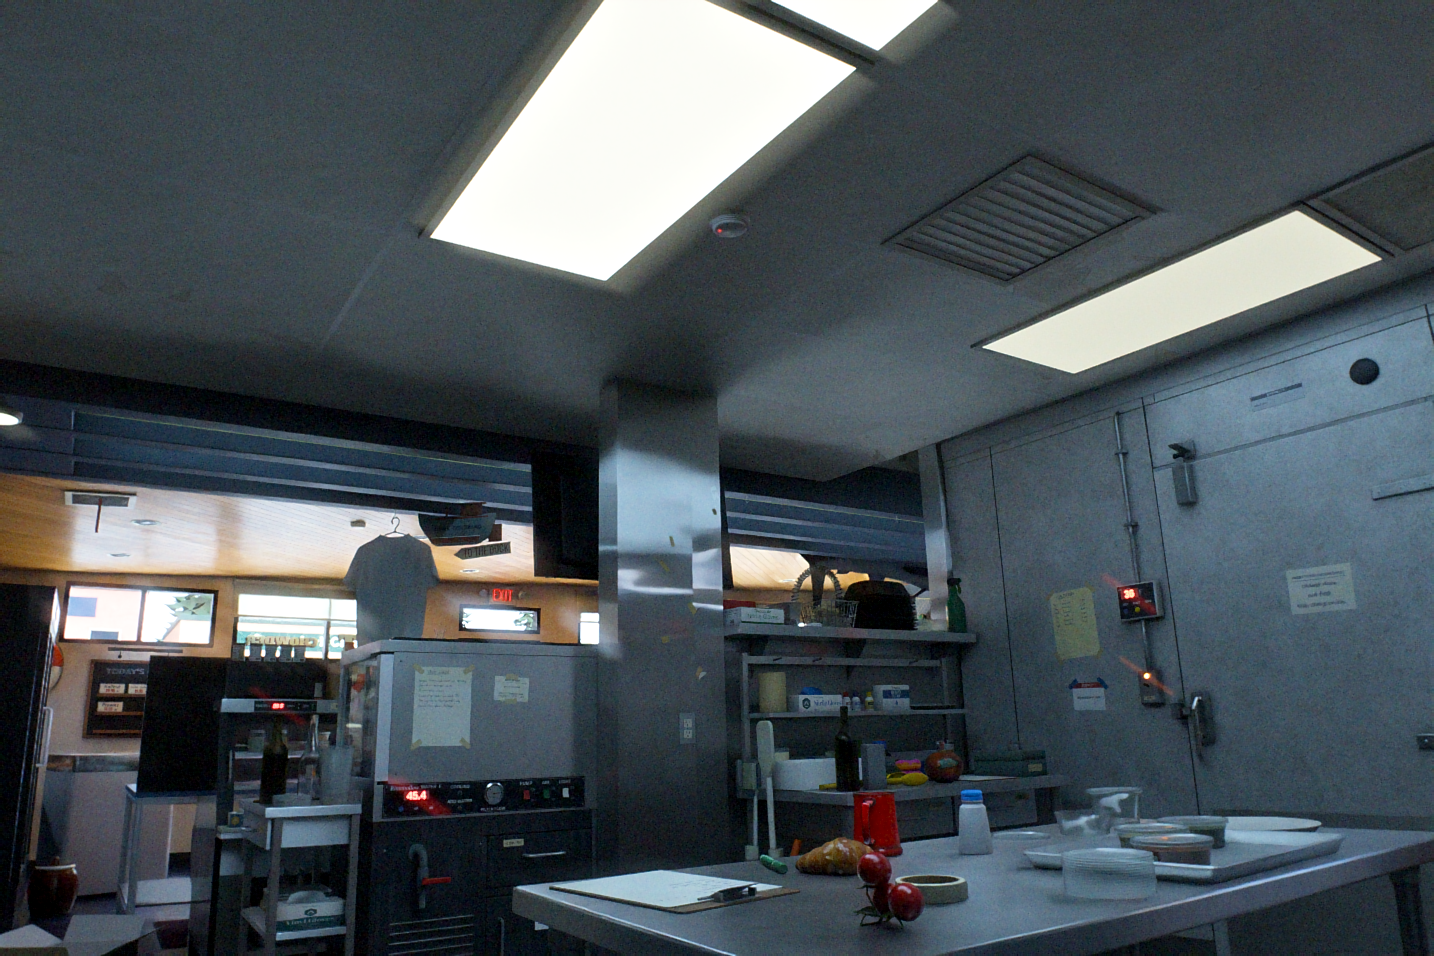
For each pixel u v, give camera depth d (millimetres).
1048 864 1500
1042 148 2331
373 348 3440
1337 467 3145
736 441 4664
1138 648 3732
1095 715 3854
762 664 3901
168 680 5329
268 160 2296
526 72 2019
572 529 3833
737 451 4831
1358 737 2988
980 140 2295
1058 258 2882
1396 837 1657
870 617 4118
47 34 1841
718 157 2325
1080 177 2459
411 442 4204
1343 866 1440
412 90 2064
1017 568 4277
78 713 8391
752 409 4205
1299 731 3143
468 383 3809
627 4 1819
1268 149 2340
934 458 4763
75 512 6361
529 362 3611
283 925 2904
